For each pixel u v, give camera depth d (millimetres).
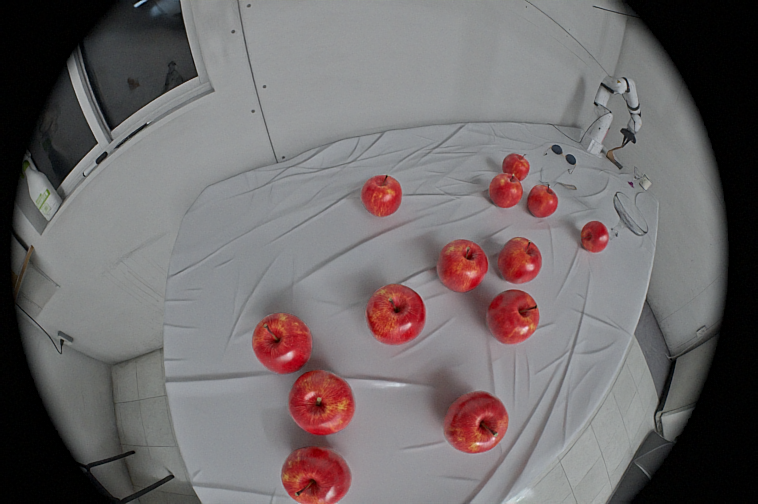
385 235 375
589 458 435
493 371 242
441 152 541
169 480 394
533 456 152
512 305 228
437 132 603
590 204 452
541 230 384
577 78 601
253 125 423
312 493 121
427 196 433
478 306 299
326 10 271
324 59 369
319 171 488
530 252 278
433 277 329
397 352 267
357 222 395
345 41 348
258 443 191
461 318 290
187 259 342
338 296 314
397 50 402
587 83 642
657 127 445
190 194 459
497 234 376
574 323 265
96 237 322
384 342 235
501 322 229
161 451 512
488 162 526
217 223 406
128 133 292
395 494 157
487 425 160
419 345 271
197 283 320
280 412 219
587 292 295
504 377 236
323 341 276
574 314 275
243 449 183
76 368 372
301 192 446
